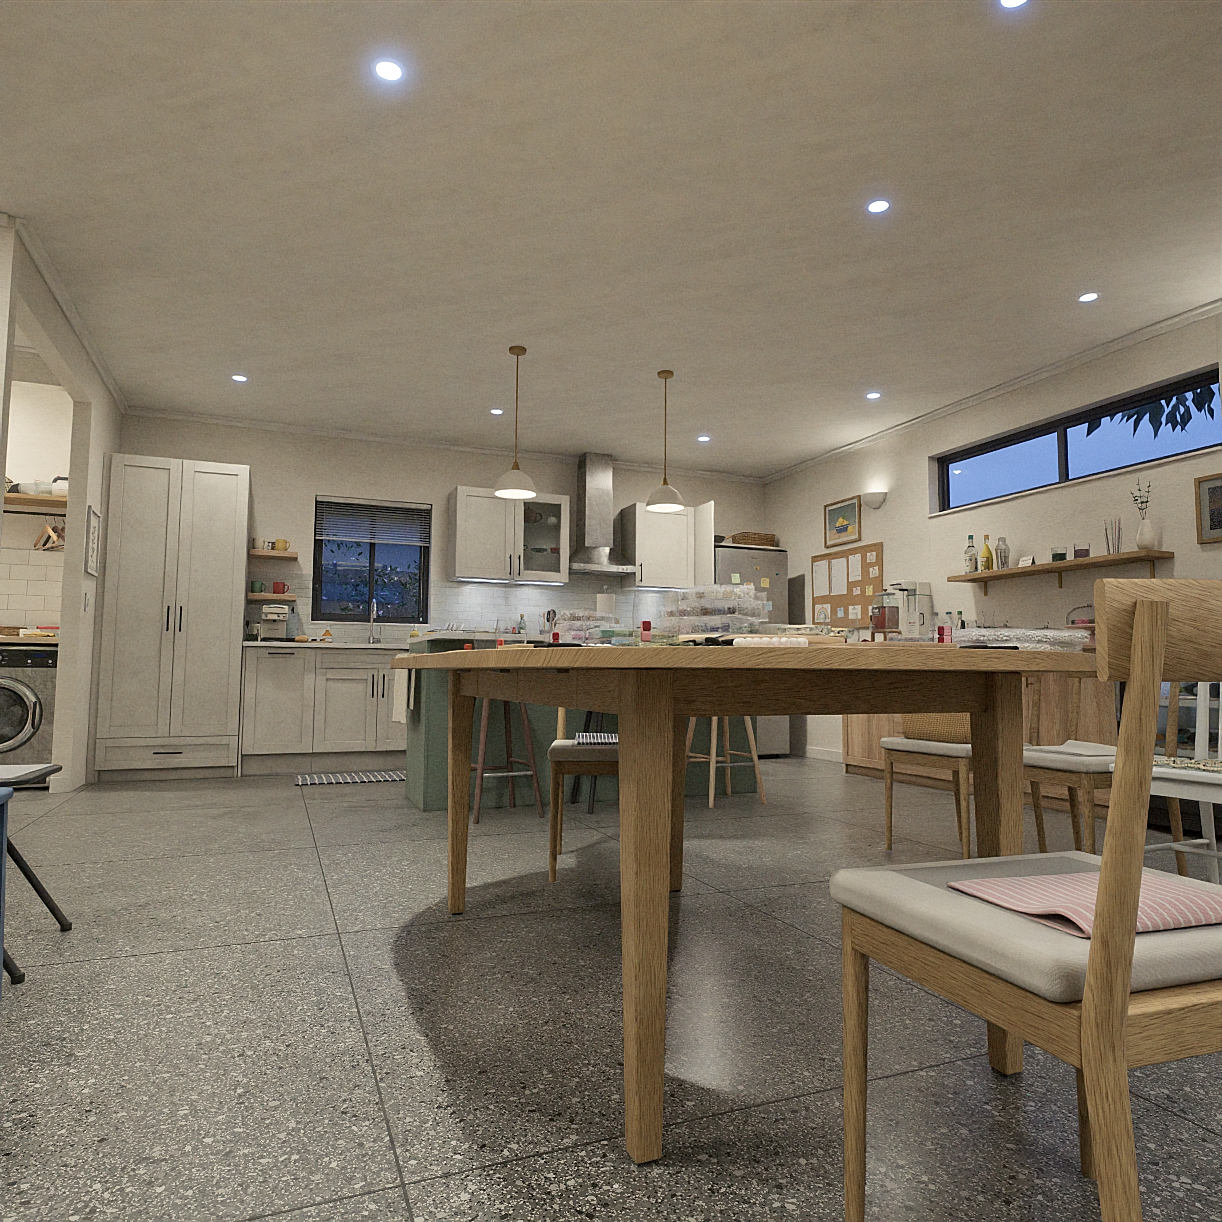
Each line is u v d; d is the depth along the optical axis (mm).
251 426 6248
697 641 1462
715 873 2971
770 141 2936
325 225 3510
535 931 2290
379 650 5951
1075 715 3118
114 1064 1500
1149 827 3945
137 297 4202
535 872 2966
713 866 3079
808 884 2825
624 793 1256
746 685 1330
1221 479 4112
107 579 5314
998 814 1495
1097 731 4215
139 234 3594
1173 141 2920
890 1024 1697
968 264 3803
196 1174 1175
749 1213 1099
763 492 7991
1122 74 2597
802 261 3786
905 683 1454
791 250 3689
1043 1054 1567
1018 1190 1152
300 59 2559
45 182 3215
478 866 3052
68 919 2368
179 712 5419
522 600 6979
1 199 3334
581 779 4581
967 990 878
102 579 5318
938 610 5849
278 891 2685
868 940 1041
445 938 2224
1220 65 2556
